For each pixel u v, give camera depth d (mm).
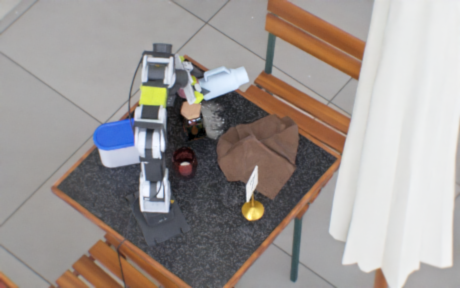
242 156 3920
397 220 3076
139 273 4088
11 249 4663
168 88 3816
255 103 4063
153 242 3800
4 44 5152
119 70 5070
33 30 5185
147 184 3721
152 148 3570
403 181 2942
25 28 5191
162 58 3729
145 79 3645
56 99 5005
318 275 4575
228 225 3834
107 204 3883
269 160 3937
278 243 4647
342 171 3101
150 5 5236
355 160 3037
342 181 3129
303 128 4359
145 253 3793
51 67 5086
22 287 4581
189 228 3832
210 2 5236
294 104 4416
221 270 3756
